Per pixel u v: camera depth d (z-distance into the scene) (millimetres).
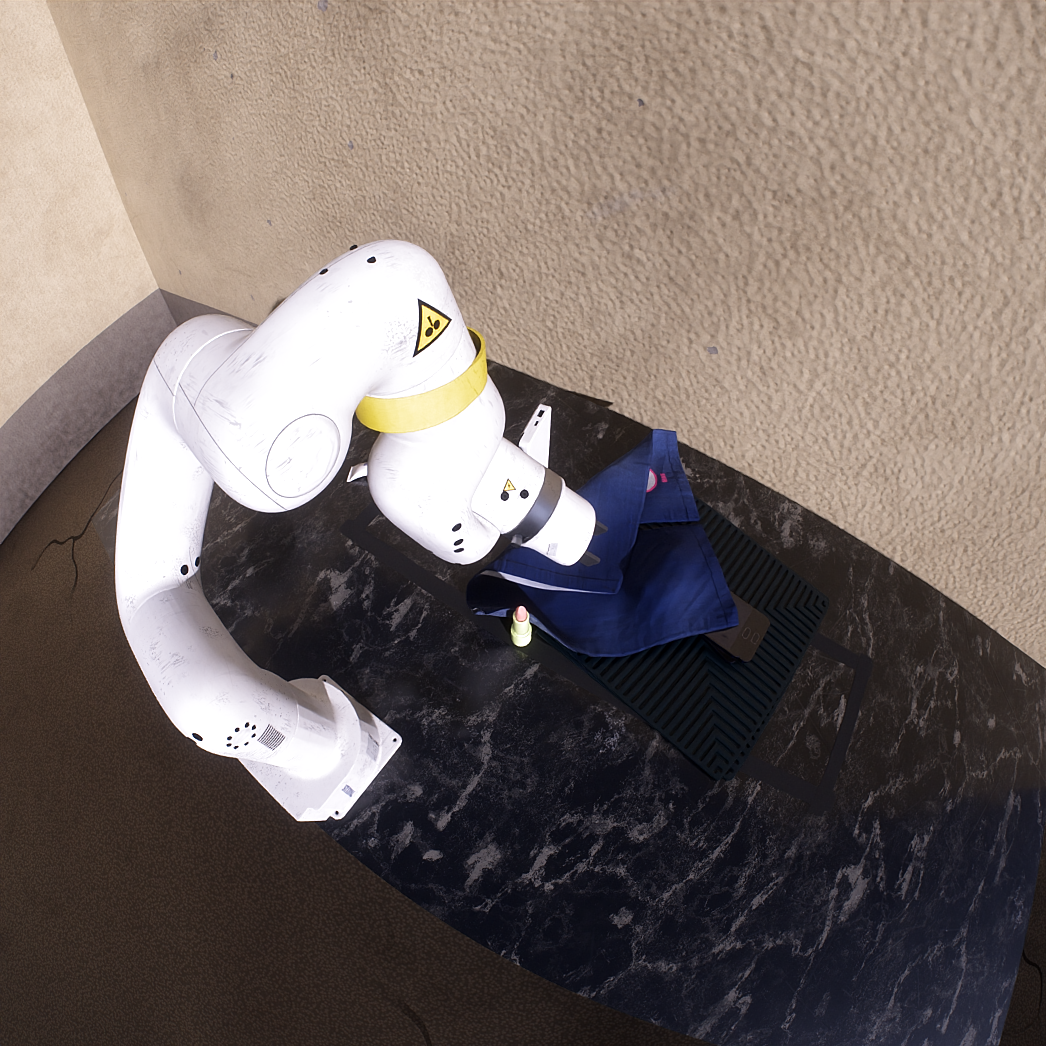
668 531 605
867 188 321
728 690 491
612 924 349
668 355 691
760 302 528
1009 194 203
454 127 554
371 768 437
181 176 1006
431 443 296
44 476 1708
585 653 505
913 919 276
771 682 489
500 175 595
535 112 479
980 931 231
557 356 835
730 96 335
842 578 570
